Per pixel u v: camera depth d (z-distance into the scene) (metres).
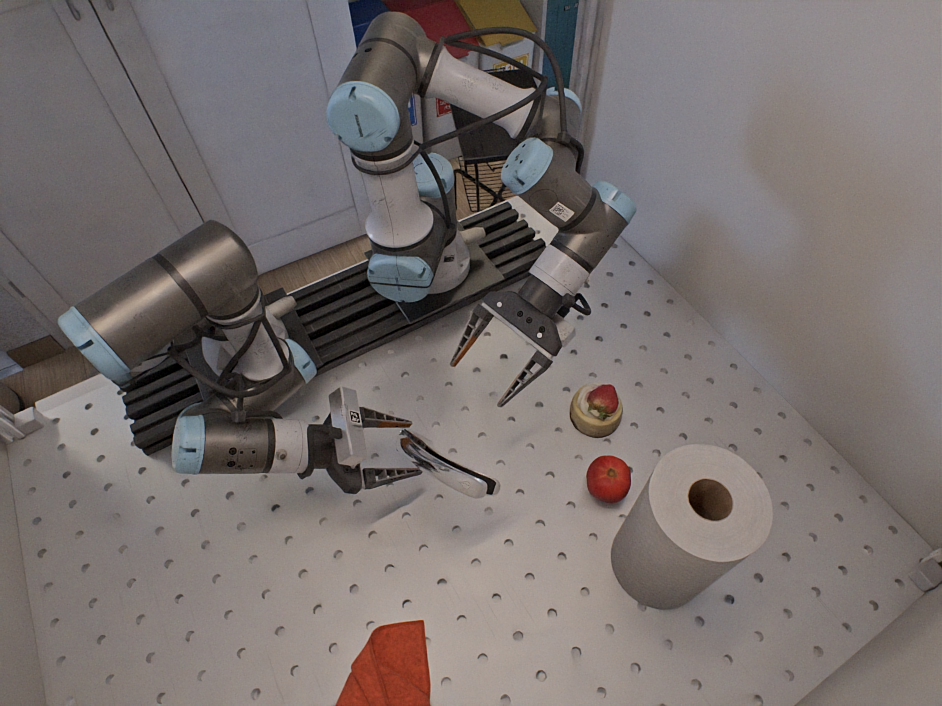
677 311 1.028
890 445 0.782
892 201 0.639
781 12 0.656
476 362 0.975
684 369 0.961
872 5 0.569
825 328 0.797
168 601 0.771
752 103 0.744
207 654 0.735
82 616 0.761
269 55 1.599
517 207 1.180
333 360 0.963
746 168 0.798
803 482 0.849
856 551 0.792
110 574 0.792
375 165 0.674
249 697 0.708
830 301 0.770
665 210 0.984
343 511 0.838
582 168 1.145
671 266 1.035
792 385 0.899
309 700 0.705
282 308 0.924
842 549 0.794
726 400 0.927
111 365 0.525
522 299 0.733
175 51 1.477
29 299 1.764
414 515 0.833
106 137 1.546
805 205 0.741
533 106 0.703
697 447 0.635
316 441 0.693
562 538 0.811
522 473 0.866
